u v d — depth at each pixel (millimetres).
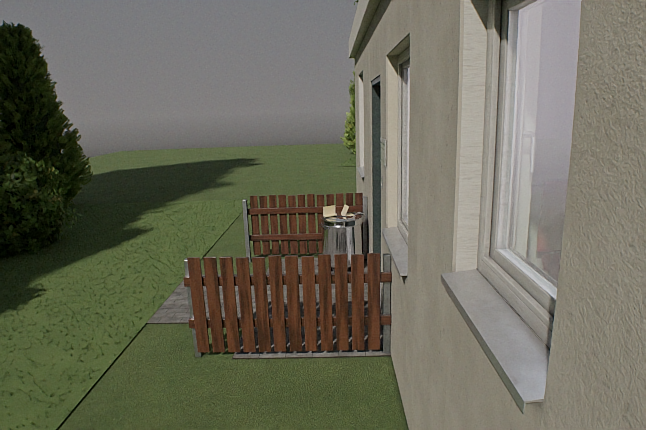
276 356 3351
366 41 4787
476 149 1424
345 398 2847
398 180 3300
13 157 6197
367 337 3593
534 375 917
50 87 8792
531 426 899
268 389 2963
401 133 3235
